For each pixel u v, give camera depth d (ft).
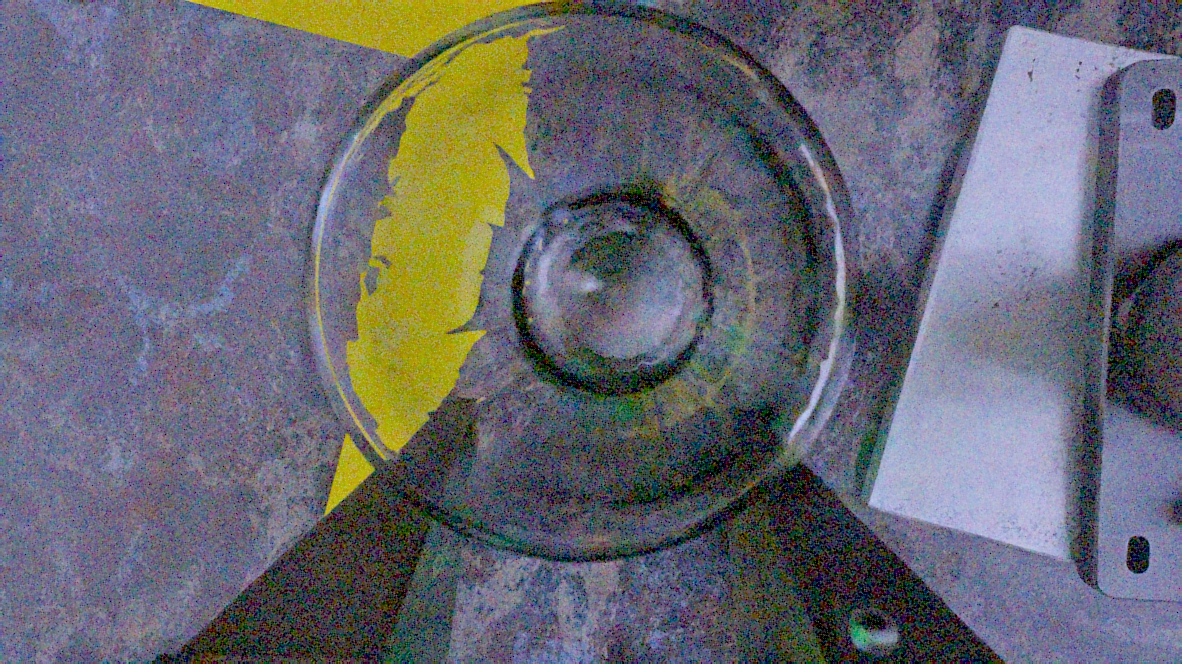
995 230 0.848
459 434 0.449
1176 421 0.790
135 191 0.993
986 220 0.849
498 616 0.981
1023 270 0.848
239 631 0.294
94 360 1.013
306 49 0.960
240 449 1.001
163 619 1.026
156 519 1.018
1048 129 0.837
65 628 1.040
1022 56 0.835
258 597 0.312
